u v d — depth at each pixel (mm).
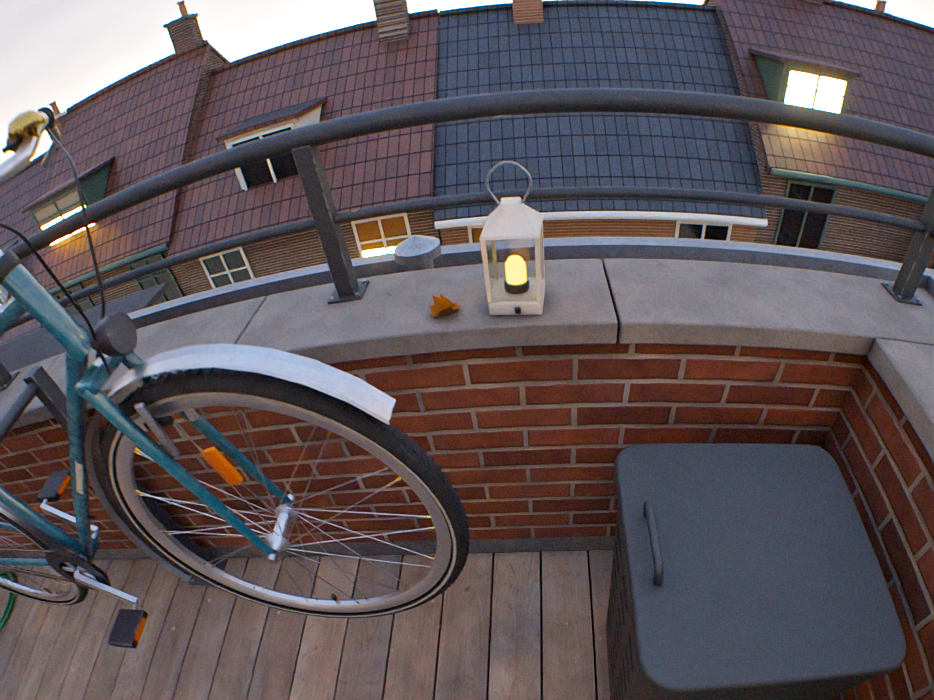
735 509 758
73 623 1482
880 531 843
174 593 1526
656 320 816
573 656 1298
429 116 668
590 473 1197
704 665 623
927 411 655
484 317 858
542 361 929
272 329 931
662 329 825
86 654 1405
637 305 848
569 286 902
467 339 863
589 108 653
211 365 519
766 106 606
